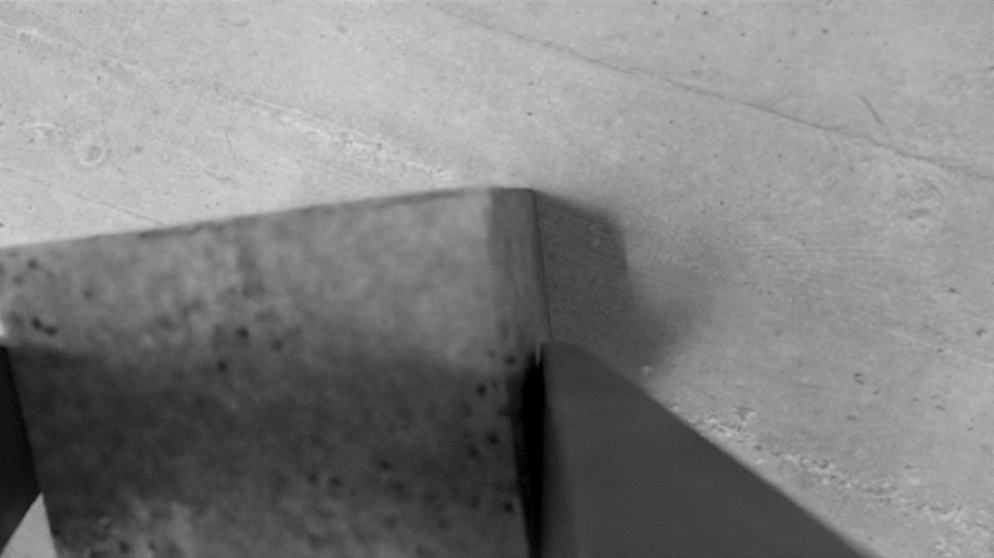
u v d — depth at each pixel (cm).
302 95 14.3
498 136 13.8
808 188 13.0
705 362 13.8
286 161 14.6
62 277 7.9
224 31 14.4
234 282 7.5
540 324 11.2
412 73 13.9
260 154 14.7
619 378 6.9
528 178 13.9
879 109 12.6
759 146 13.1
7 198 15.8
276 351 7.6
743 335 13.6
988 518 13.4
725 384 13.9
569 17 13.2
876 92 12.6
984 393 13.1
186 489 8.0
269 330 7.5
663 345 13.9
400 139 14.2
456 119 13.9
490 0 13.4
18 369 8.1
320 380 7.5
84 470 8.2
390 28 13.8
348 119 14.3
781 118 12.9
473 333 7.2
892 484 13.6
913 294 13.0
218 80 14.6
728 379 13.8
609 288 13.9
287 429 7.7
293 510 7.8
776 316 13.5
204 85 14.7
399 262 7.2
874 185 12.8
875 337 13.3
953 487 13.5
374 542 7.7
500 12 13.4
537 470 8.3
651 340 14.0
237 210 15.0
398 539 7.7
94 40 14.9
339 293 7.3
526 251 10.2
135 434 8.0
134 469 8.1
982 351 13.0
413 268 7.2
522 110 13.7
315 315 7.4
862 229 13.0
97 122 15.2
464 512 7.5
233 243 7.5
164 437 8.0
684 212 13.5
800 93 12.8
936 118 12.5
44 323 8.0
